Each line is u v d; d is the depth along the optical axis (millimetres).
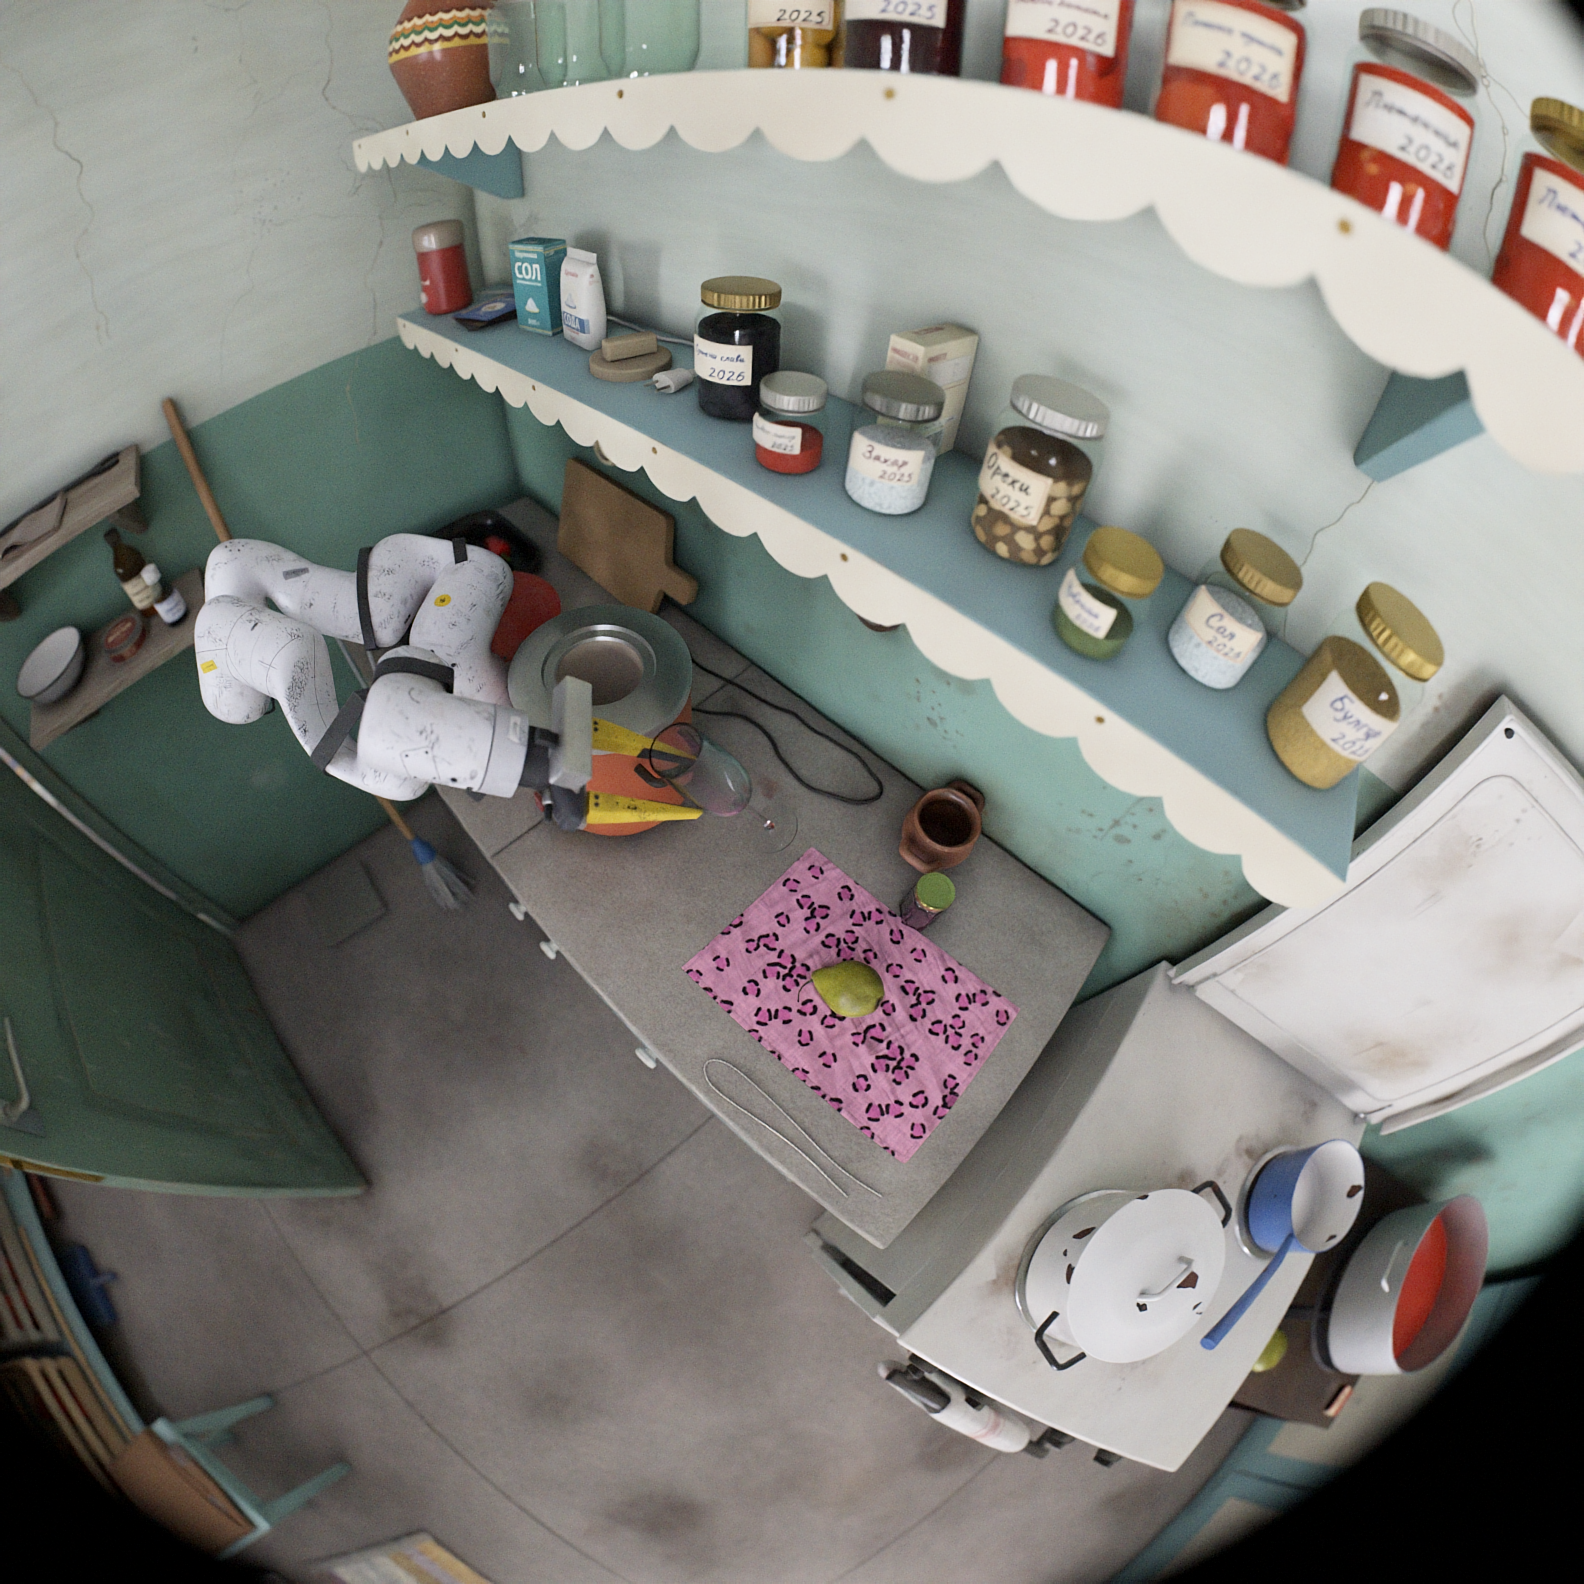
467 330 830
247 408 867
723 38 471
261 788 1260
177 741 1033
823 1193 498
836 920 739
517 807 850
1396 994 327
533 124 421
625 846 814
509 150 773
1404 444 202
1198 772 317
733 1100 581
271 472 962
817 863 796
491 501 1382
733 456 553
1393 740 330
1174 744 332
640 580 1084
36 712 666
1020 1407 245
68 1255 467
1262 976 477
